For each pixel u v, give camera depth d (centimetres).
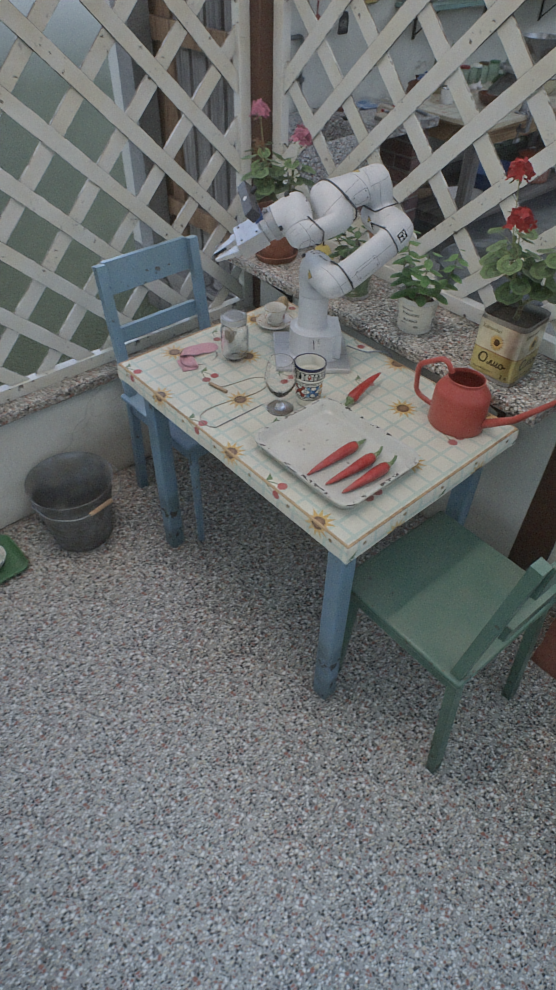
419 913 146.2
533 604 127.7
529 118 362.6
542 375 168.1
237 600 208.7
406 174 365.1
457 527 172.8
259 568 218.6
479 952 141.1
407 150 357.7
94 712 179.6
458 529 172.2
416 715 181.1
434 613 152.2
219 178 280.1
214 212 222.6
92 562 218.9
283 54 196.3
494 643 146.5
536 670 192.4
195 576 215.5
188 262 208.4
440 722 153.9
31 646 194.5
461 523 180.6
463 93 160.6
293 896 148.1
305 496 138.7
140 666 190.4
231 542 226.9
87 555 221.1
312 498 138.3
